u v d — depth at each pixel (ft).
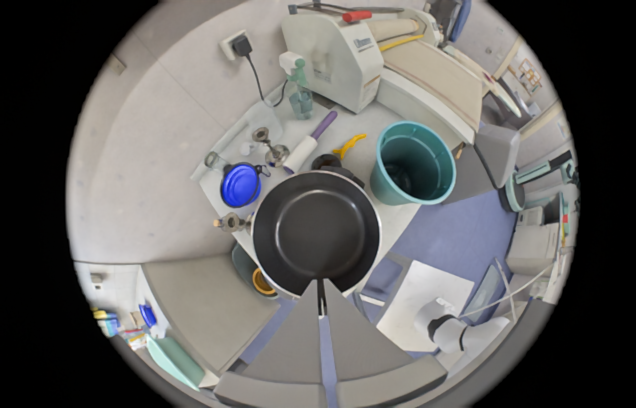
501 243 2.968
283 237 1.169
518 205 2.423
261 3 0.451
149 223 1.016
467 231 3.329
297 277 1.037
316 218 1.178
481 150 1.726
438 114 0.988
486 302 2.525
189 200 1.486
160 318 0.771
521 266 1.848
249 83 1.160
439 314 1.082
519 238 2.318
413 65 1.142
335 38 0.691
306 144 1.217
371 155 1.299
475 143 1.803
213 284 2.087
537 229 1.439
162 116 0.660
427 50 1.256
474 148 1.867
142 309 0.699
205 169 1.412
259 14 0.557
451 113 0.970
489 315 2.286
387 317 1.403
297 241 1.153
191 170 1.288
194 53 0.505
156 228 1.144
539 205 1.655
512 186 2.605
